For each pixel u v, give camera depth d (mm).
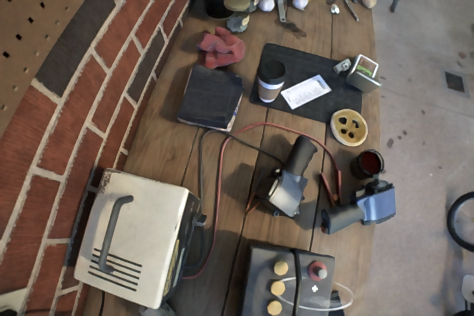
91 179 417
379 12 1892
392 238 1300
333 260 323
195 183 516
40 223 298
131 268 324
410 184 1401
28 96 243
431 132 1518
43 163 289
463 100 1612
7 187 237
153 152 537
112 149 469
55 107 291
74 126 340
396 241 1294
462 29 1869
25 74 216
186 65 610
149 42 511
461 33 1851
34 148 268
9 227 249
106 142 442
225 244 478
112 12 355
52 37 236
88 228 340
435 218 1330
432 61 1728
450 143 1493
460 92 1636
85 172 392
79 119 348
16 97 212
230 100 527
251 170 525
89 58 334
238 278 457
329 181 517
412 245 1283
